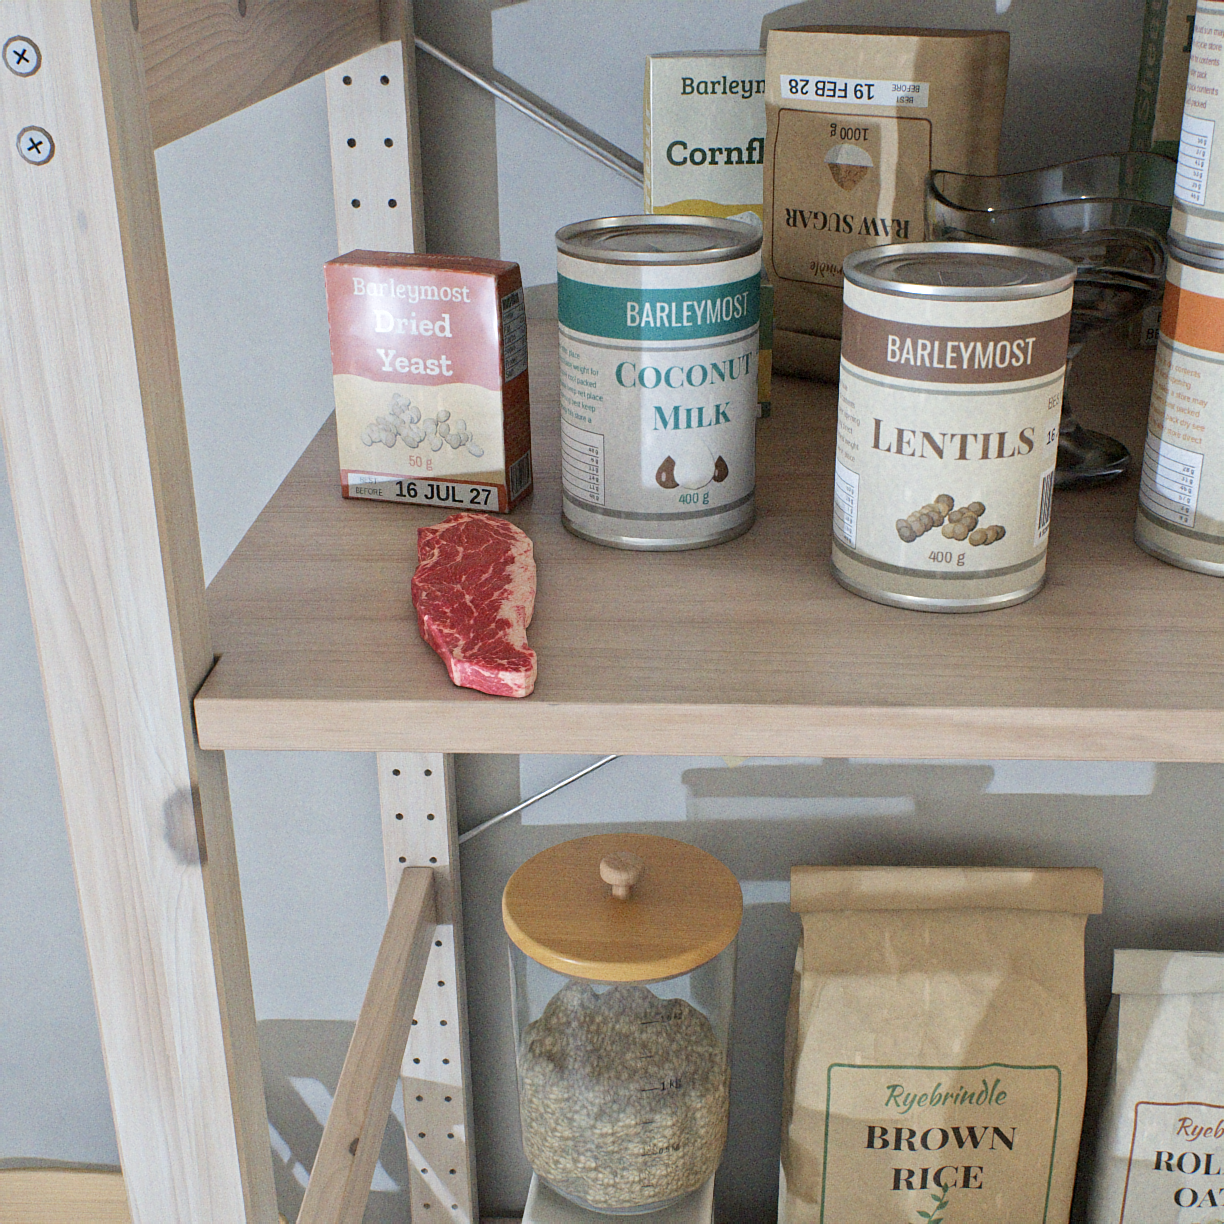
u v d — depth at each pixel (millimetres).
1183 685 501
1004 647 528
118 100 434
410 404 641
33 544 479
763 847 1104
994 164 753
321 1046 1186
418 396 638
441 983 1106
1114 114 909
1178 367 571
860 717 492
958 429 528
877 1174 1034
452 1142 1155
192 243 960
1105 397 790
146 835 517
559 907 946
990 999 1010
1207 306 554
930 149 722
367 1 824
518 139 928
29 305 451
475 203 943
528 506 655
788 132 759
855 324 539
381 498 661
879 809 1089
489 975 1155
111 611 487
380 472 657
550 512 649
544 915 939
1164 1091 1036
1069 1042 1010
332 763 1093
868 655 523
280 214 951
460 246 954
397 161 889
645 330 576
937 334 518
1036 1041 1007
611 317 578
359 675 513
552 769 1088
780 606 560
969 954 1013
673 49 906
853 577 569
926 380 525
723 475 605
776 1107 1190
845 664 517
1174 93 820
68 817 515
